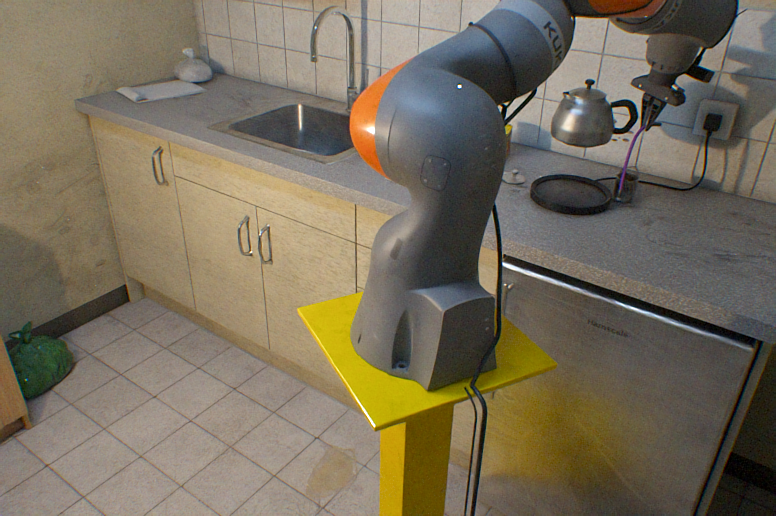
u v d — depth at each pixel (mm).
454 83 853
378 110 877
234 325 2374
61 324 2588
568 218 1550
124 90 2391
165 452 2078
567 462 1615
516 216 1555
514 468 1737
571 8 976
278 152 1903
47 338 2352
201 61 2585
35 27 2159
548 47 934
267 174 1856
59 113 2316
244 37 2525
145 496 1928
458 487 1975
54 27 2209
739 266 1363
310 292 2024
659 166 1773
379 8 2105
